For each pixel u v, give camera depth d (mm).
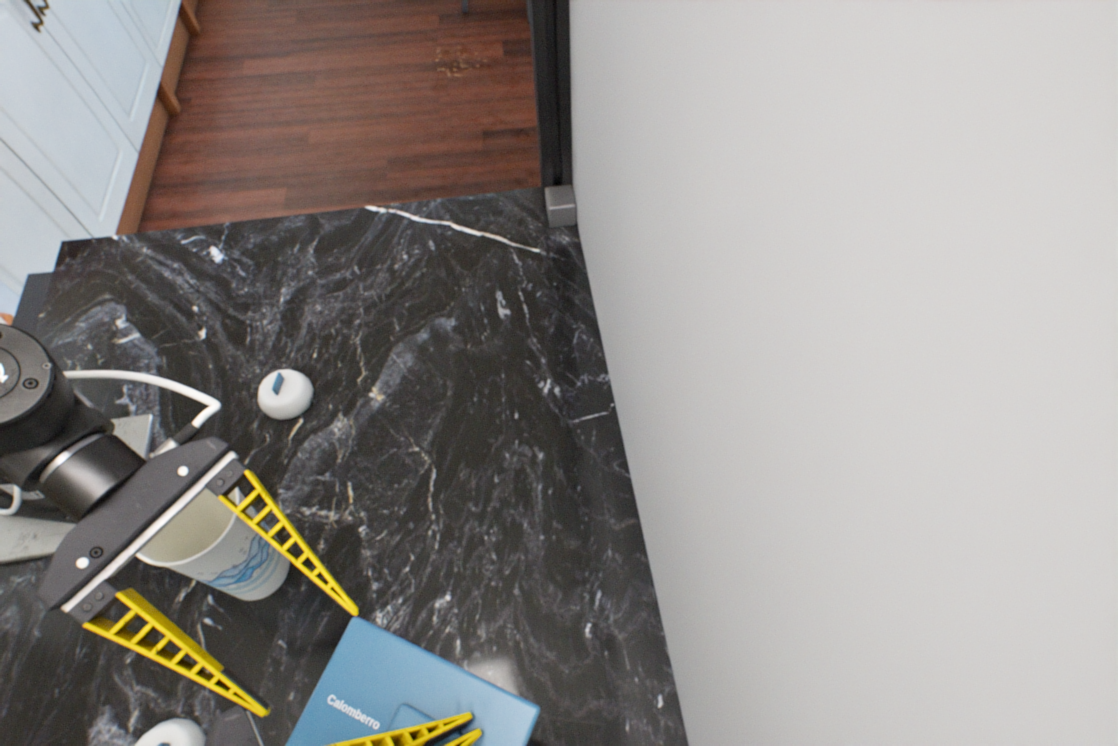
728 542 394
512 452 780
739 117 287
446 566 716
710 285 359
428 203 979
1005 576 160
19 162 1651
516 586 704
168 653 447
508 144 2355
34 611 701
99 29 2028
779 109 247
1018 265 142
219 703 654
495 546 725
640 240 528
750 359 313
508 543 727
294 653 675
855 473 226
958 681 185
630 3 456
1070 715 148
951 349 168
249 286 907
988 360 155
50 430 405
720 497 398
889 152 182
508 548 724
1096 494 131
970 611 175
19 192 1636
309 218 967
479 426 798
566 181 939
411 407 812
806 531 275
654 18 401
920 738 209
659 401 539
